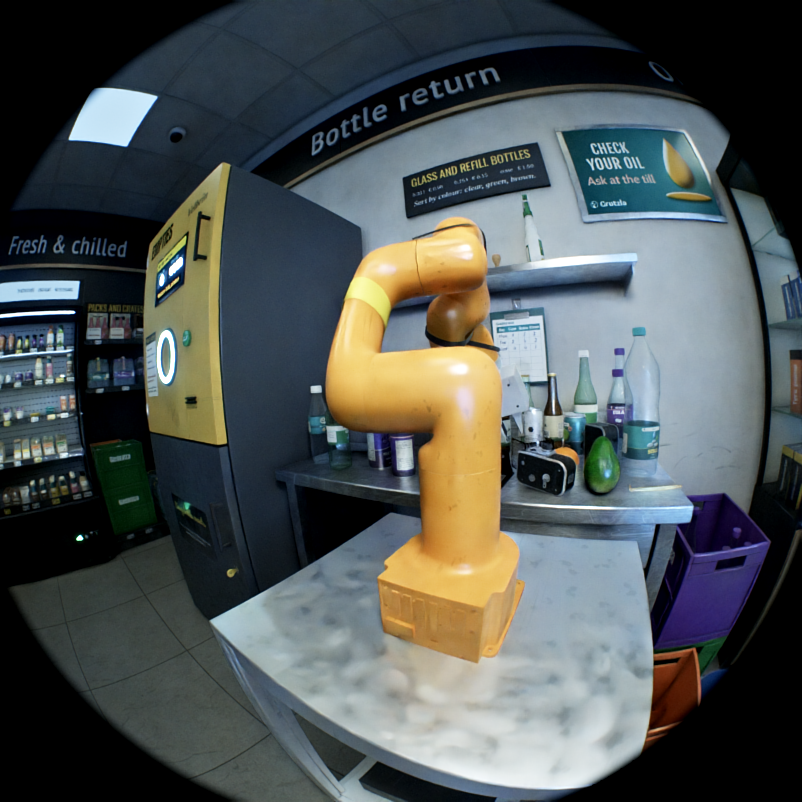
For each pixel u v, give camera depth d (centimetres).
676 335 76.8
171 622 105.4
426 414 26.6
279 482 92.8
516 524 54.7
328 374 30.3
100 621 85.4
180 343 84.4
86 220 160.6
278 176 162.5
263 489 87.3
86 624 77.5
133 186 161.8
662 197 69.2
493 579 24.5
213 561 89.7
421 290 39.3
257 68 95.8
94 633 74.8
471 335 55.1
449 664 21.9
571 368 98.1
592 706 13.0
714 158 48.4
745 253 53.5
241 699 71.1
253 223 82.8
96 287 185.8
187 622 108.6
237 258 79.2
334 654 23.9
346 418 29.3
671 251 72.8
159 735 38.3
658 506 39.9
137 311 220.6
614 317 88.2
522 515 52.8
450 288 38.4
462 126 104.3
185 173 174.5
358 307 34.0
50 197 105.9
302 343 103.1
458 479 25.8
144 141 119.2
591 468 50.6
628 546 34.3
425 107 109.2
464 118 103.0
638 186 73.4
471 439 25.3
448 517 26.4
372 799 29.7
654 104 55.8
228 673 83.1
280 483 93.2
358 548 45.6
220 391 76.6
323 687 19.5
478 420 25.2
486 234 107.8
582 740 9.9
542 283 94.7
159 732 39.8
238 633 25.5
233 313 79.5
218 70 86.8
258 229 84.7
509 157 95.8
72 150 79.3
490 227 106.6
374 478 75.8
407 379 26.6
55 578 98.4
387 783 32.0
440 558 27.1
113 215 185.1
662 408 81.9
